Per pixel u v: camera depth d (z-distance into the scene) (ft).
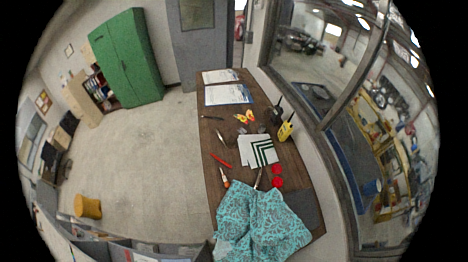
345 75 13.984
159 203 3.741
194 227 3.375
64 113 4.214
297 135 1.893
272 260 0.871
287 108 2.049
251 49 2.862
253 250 1.027
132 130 5.619
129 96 5.725
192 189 4.173
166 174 4.430
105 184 3.731
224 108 2.377
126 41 3.185
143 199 3.730
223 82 2.926
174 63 6.364
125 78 4.718
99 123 5.890
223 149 1.871
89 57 3.122
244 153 1.832
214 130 2.069
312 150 1.559
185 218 3.536
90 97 4.665
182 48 4.882
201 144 1.911
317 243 1.192
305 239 0.801
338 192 1.089
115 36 2.665
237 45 14.264
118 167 4.345
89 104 4.696
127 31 2.811
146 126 5.787
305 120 1.727
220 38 4.932
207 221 3.535
